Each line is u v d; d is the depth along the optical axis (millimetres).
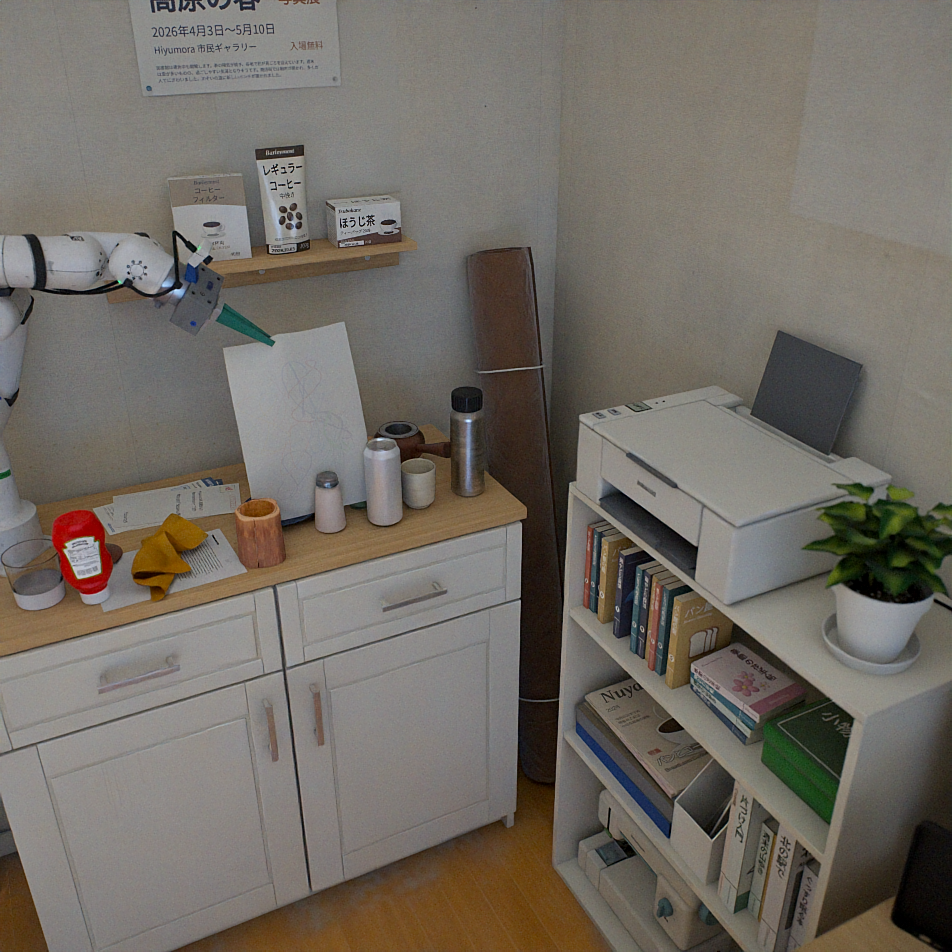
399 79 1879
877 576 1161
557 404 2342
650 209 1858
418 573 1796
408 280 2063
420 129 1939
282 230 1808
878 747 1218
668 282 1856
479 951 1965
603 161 1962
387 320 2079
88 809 1678
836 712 1451
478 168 2030
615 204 1957
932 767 1308
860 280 1444
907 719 1223
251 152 1810
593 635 1759
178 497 1895
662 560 1499
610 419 1601
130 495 1907
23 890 2100
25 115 1620
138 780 1701
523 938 1991
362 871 2058
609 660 1934
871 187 1391
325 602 1727
